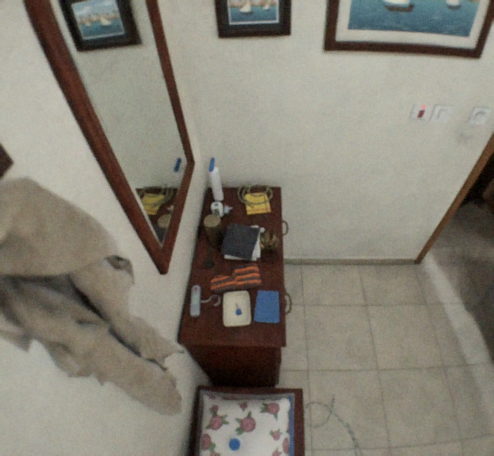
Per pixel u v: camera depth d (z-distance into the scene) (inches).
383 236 77.35
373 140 54.87
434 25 38.26
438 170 59.46
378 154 57.29
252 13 38.97
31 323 12.31
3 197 11.65
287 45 42.65
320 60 44.13
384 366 68.86
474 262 85.42
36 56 15.96
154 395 27.73
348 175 61.78
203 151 58.41
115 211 26.43
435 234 75.14
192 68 45.81
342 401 64.63
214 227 48.17
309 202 68.49
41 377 16.55
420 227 73.92
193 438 46.64
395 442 58.30
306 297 81.58
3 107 13.95
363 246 81.12
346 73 45.46
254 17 39.38
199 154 57.81
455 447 55.99
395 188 64.02
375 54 42.82
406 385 65.66
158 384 28.37
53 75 17.68
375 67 44.37
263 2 37.81
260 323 43.11
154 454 33.09
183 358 46.68
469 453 54.60
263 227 54.59
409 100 48.20
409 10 37.15
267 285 46.98
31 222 11.50
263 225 54.90
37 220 11.88
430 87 46.08
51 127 17.89
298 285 84.03
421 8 36.73
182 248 46.71
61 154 19.01
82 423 20.16
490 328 72.27
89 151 22.28
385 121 51.64
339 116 51.42
